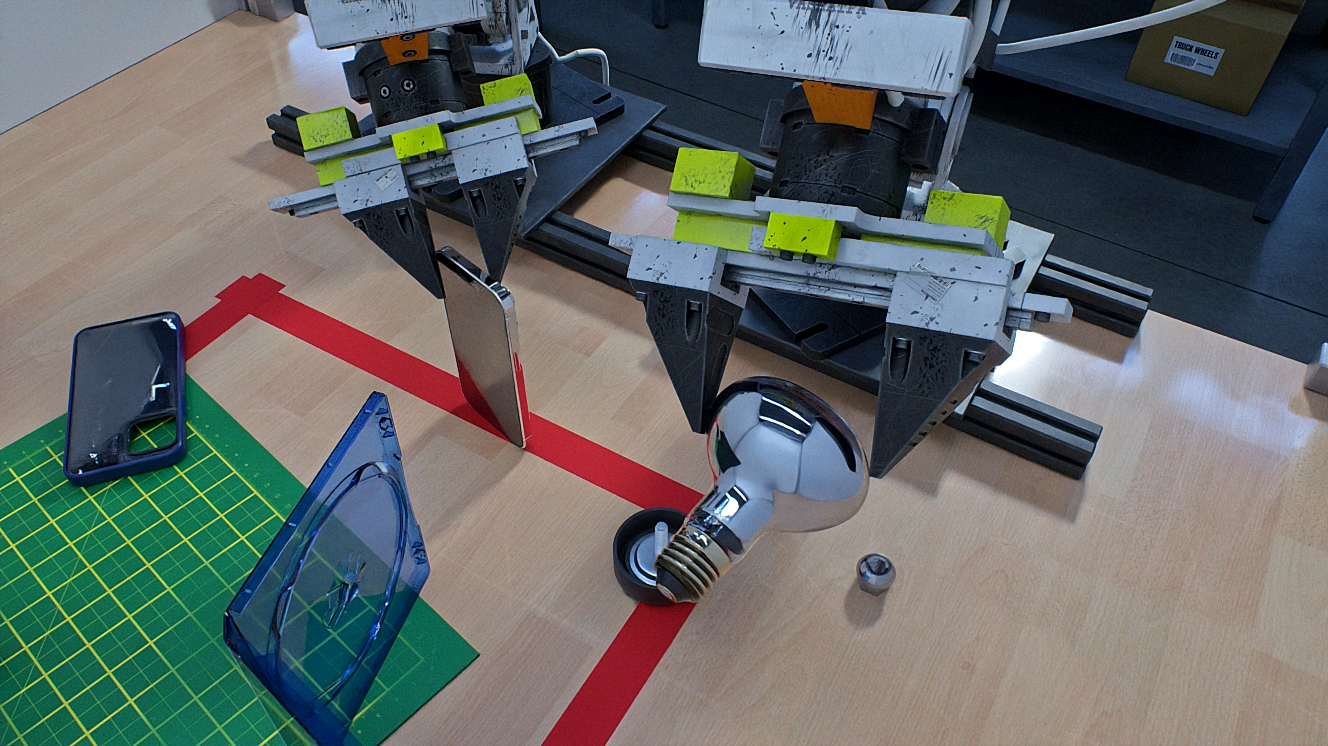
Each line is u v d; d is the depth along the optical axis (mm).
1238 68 2219
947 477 679
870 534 647
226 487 663
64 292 798
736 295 450
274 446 692
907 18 323
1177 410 724
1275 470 687
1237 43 2190
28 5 928
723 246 434
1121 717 563
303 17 1118
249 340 763
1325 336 2063
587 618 602
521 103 586
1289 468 688
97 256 830
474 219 598
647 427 707
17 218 863
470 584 618
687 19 2978
